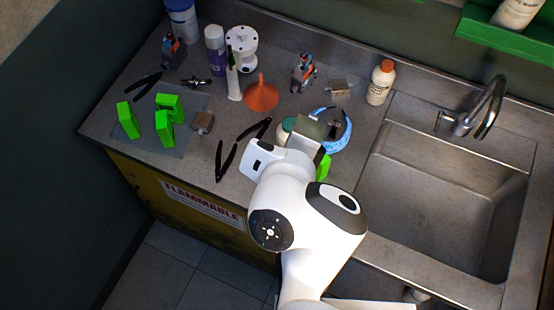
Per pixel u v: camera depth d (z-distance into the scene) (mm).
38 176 1145
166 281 1883
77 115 1197
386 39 1143
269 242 618
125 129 1135
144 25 1327
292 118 1042
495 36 868
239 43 1171
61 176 1235
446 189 1325
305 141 757
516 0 808
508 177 1191
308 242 621
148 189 1517
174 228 1913
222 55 1196
